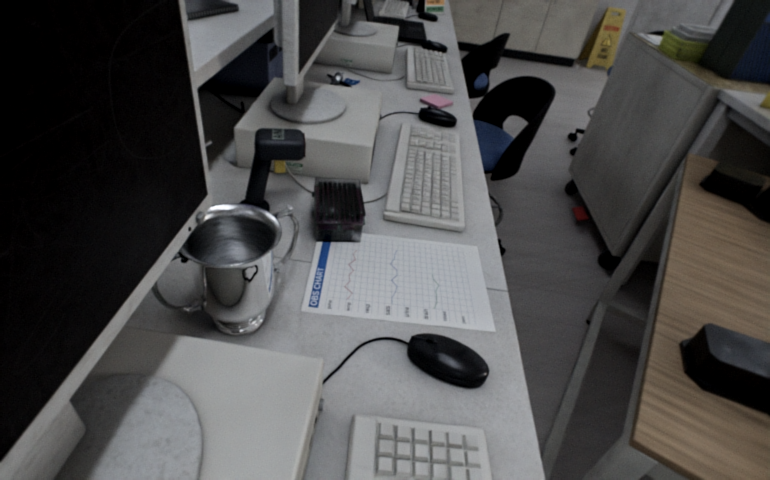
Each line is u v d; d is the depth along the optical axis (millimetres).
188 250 538
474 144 1179
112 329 315
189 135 385
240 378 451
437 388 577
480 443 505
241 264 494
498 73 4530
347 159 920
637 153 1939
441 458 478
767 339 757
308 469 479
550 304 1911
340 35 1545
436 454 481
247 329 605
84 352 287
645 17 5130
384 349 617
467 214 908
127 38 281
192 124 387
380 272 740
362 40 1525
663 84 1820
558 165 2996
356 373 581
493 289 741
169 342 475
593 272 2121
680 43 1774
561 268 2117
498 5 4691
